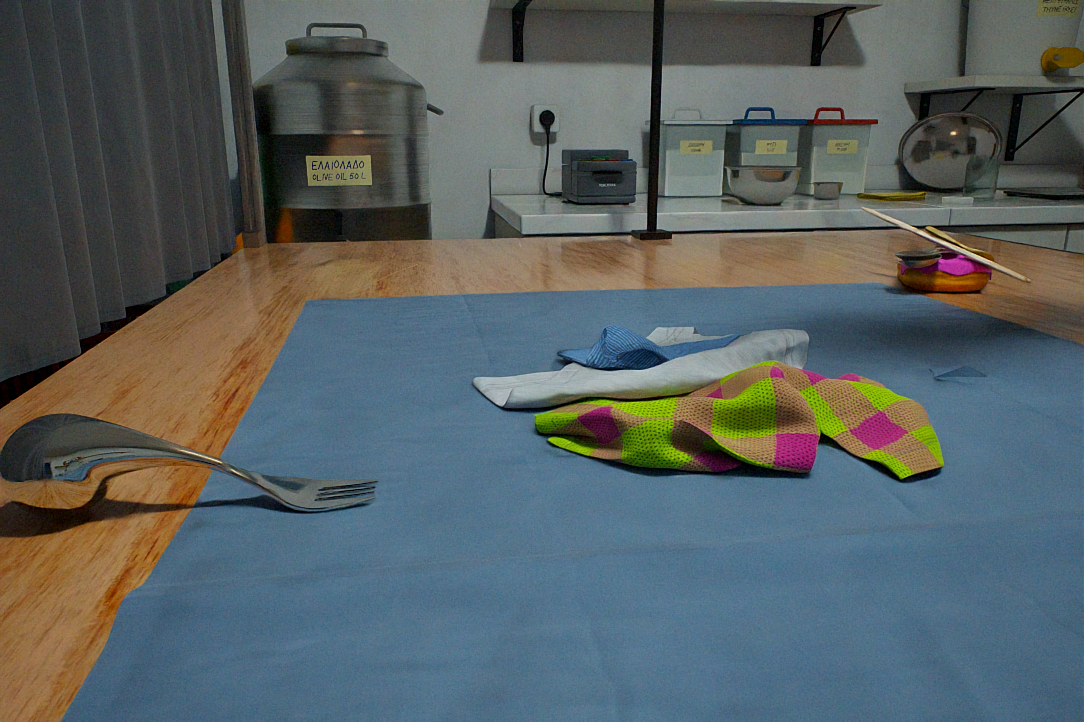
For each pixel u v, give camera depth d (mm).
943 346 693
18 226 610
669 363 540
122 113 840
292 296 925
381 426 503
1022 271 1086
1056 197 1973
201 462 387
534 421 512
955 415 521
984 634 291
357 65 1661
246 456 456
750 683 265
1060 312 831
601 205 1835
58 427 369
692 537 362
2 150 593
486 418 517
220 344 709
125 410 537
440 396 562
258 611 301
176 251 1019
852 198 2029
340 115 1628
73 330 668
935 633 292
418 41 2063
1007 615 303
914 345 697
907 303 874
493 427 501
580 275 1063
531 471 435
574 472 433
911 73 2299
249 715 251
